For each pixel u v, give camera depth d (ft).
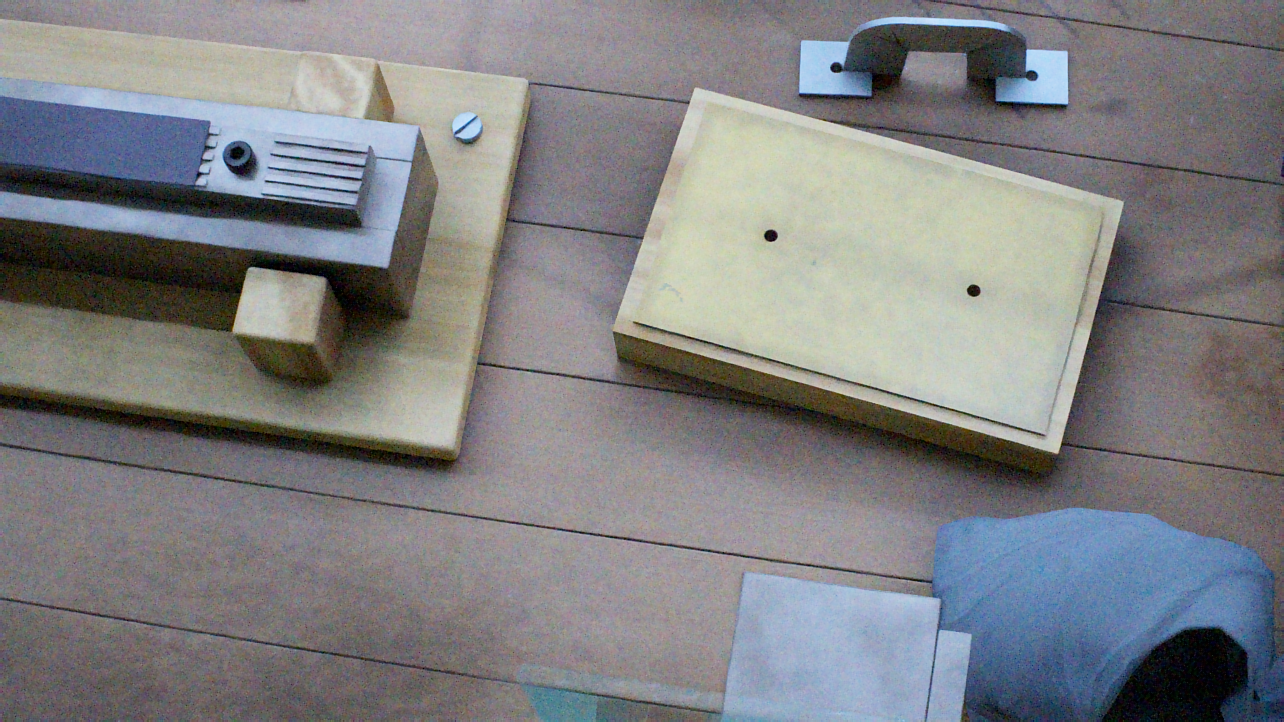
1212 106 2.205
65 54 2.203
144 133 1.984
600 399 2.119
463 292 2.112
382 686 2.035
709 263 2.077
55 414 2.125
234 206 1.998
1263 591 1.751
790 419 2.110
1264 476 2.083
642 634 2.047
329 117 2.028
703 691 2.029
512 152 2.160
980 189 2.096
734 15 2.246
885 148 2.111
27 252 2.089
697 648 2.042
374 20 2.253
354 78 2.066
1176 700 1.991
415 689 2.034
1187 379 2.114
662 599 2.057
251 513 2.090
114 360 2.097
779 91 2.218
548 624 2.051
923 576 2.059
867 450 2.099
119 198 2.007
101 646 2.051
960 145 2.195
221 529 2.085
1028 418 2.024
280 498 2.094
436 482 2.096
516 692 2.031
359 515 2.087
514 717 2.024
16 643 2.053
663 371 2.127
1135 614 1.784
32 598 2.067
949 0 2.247
